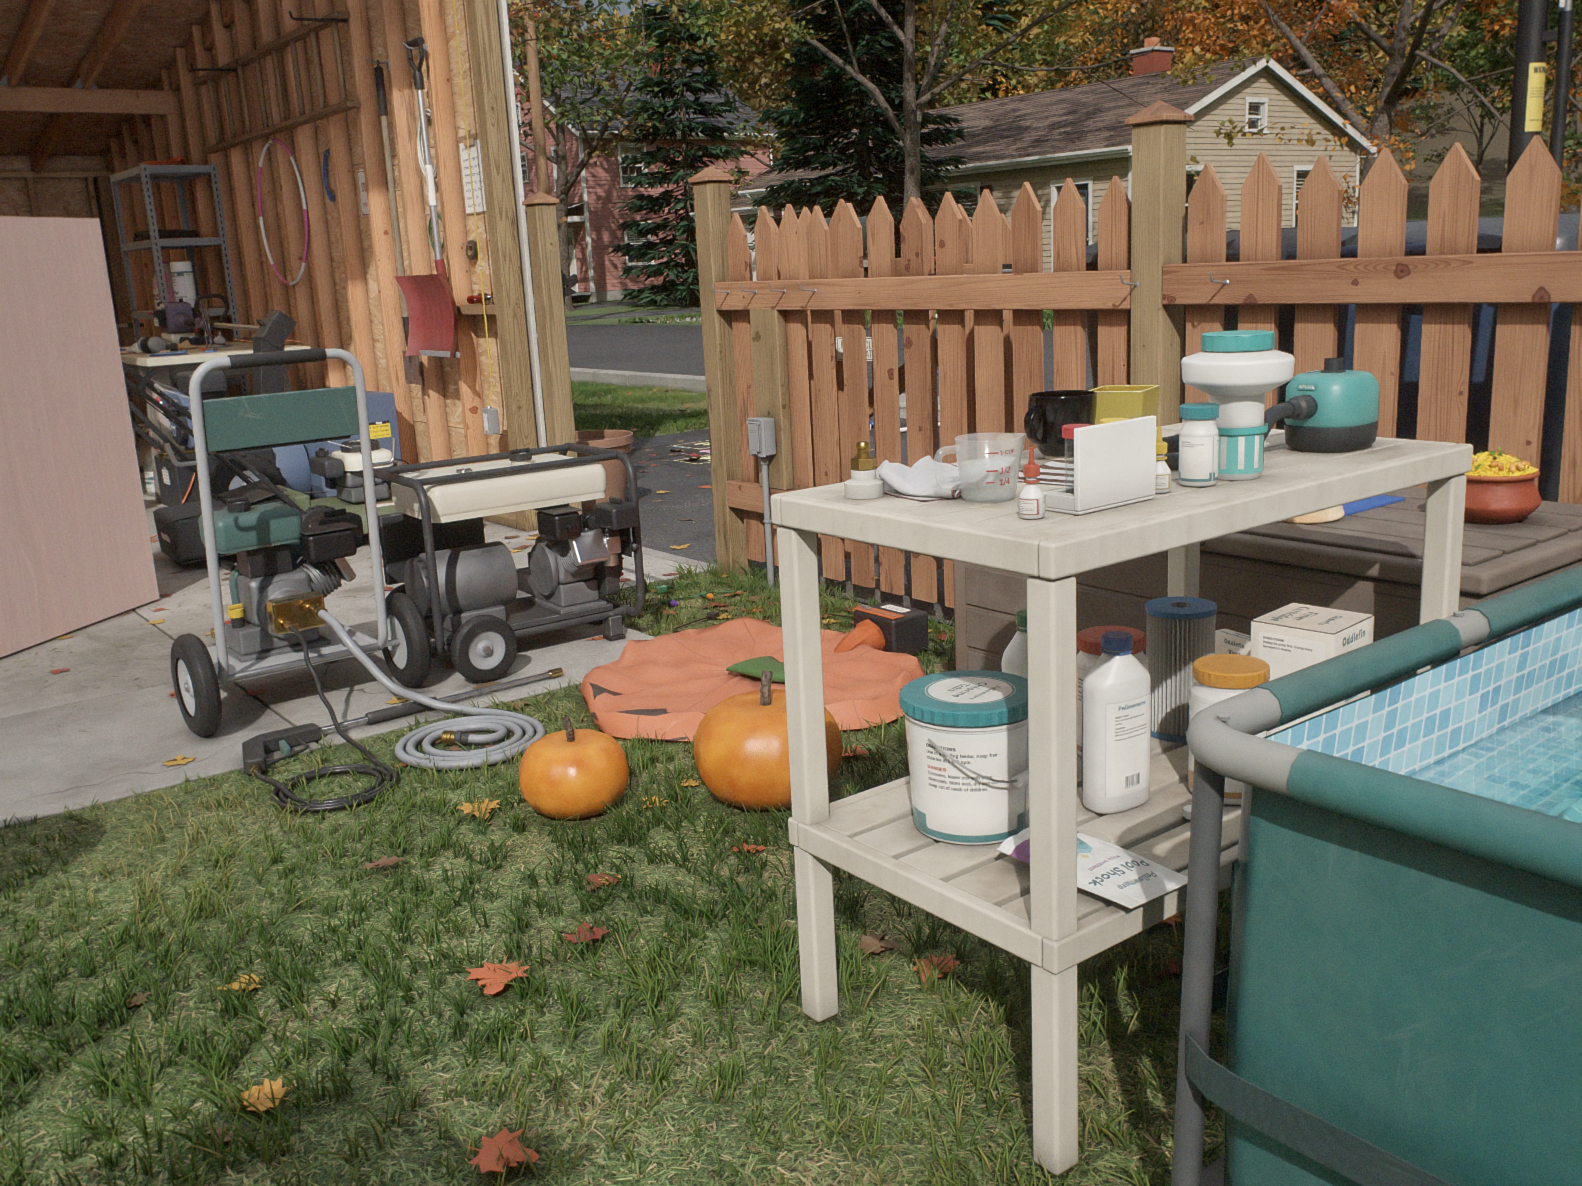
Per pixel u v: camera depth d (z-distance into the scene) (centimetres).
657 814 262.2
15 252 414.5
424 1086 184.1
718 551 475.2
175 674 333.0
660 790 268.2
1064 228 334.7
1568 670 178.1
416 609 353.0
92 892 248.8
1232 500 159.8
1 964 223.7
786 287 419.3
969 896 163.7
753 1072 183.5
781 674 332.3
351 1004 205.8
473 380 596.5
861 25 2737.7
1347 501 174.1
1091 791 185.2
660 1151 168.1
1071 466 187.2
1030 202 341.9
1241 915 134.9
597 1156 167.8
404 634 353.2
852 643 360.8
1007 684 182.0
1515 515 225.9
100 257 449.1
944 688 181.6
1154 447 161.6
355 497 562.6
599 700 327.3
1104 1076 178.7
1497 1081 114.4
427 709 341.0
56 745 329.7
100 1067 185.2
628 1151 165.8
